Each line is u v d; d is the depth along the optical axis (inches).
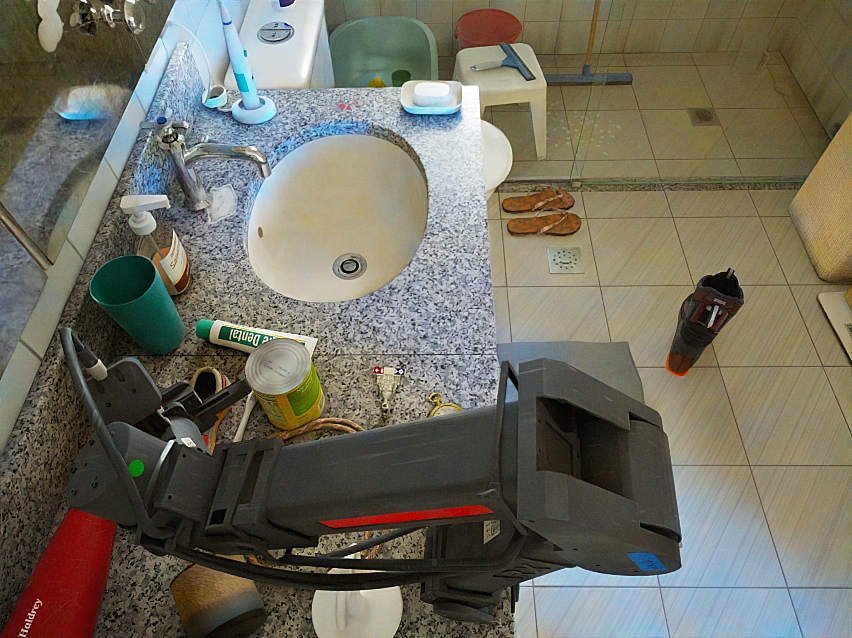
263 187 41.95
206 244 36.77
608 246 80.28
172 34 41.86
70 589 23.16
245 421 29.68
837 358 69.82
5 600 24.25
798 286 75.82
